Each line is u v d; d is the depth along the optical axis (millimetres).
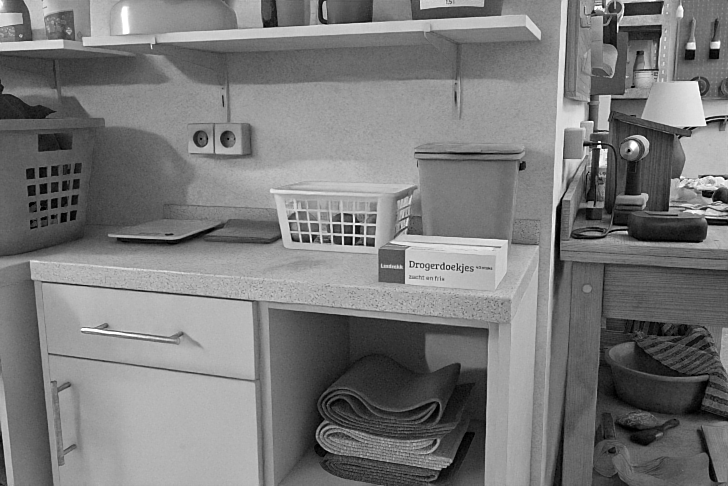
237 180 1645
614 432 1987
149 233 1474
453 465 1286
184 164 1685
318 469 1316
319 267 1235
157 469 1309
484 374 1499
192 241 1492
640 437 2050
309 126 1561
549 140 1397
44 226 1471
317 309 1161
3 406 1339
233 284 1177
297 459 1346
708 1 3934
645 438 2046
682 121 2486
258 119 1599
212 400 1240
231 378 1222
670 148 1827
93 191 1788
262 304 1195
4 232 1386
